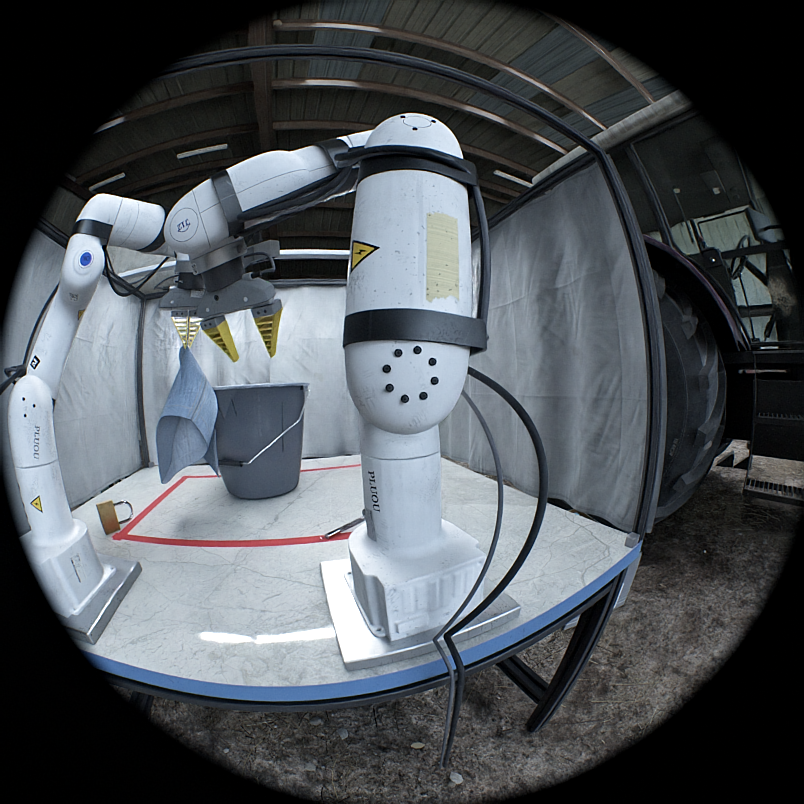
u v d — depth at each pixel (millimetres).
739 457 1873
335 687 172
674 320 892
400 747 383
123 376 705
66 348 222
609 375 436
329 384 1104
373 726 470
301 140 4888
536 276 570
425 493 270
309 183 252
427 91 3328
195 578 294
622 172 1323
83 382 462
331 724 459
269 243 347
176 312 412
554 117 257
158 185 4495
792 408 437
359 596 269
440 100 3479
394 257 158
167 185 4673
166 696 108
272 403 622
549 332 566
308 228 8894
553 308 553
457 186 166
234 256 287
